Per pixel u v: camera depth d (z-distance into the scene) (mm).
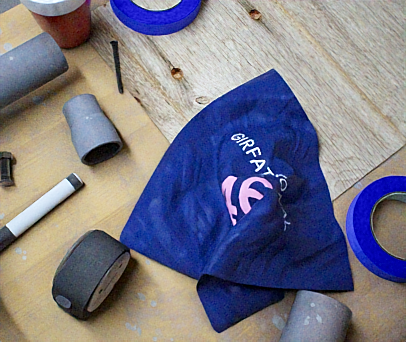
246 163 625
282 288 610
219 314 591
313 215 644
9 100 612
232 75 708
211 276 591
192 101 690
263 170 626
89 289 530
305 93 708
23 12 718
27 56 607
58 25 636
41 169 645
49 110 672
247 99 672
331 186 666
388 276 619
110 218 631
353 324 612
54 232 620
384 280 633
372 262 614
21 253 609
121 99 685
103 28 717
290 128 666
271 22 742
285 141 647
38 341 579
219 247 563
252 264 576
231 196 595
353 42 742
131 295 603
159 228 616
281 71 717
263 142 636
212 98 694
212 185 651
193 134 667
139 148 664
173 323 597
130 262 616
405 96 719
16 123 663
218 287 594
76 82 688
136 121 677
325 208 654
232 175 606
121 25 721
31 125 663
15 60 604
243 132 661
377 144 691
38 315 588
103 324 590
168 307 602
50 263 608
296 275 600
